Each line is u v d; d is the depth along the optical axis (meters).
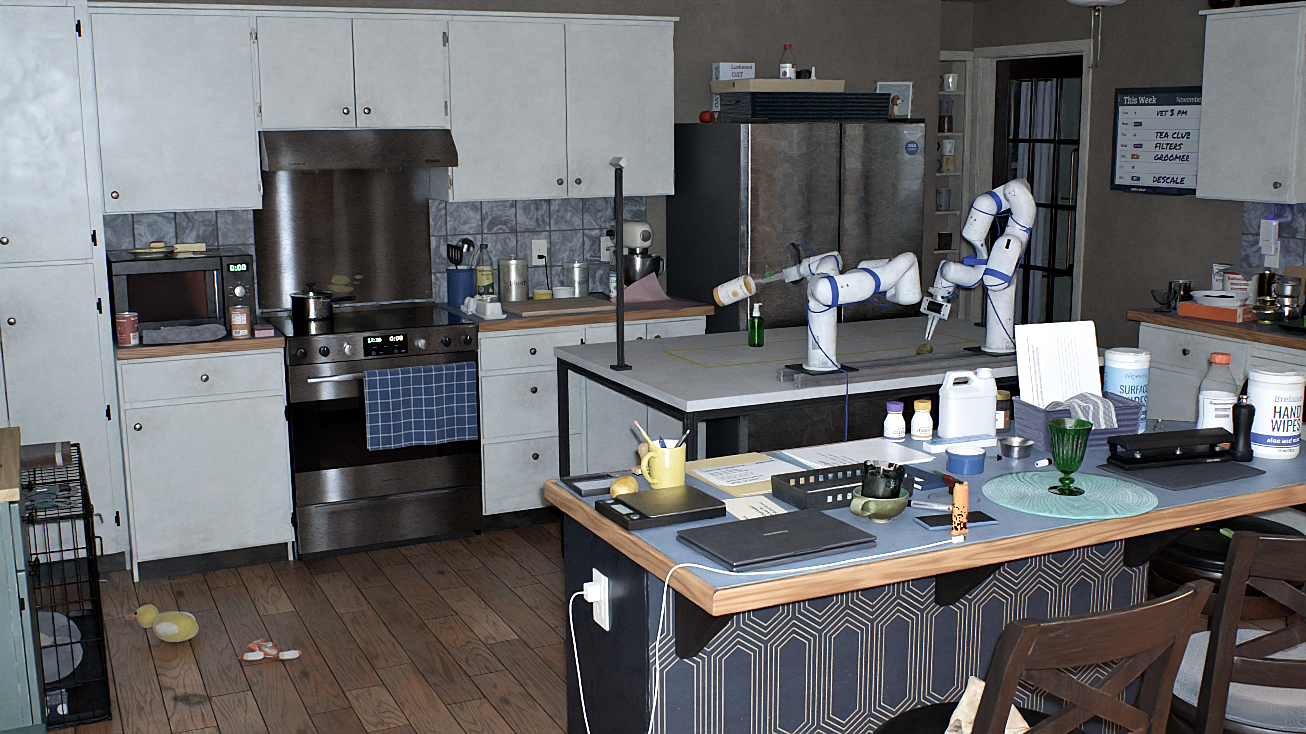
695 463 3.029
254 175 5.112
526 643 4.363
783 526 2.494
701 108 6.262
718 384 4.339
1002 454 3.094
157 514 4.864
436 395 5.154
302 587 4.898
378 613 4.635
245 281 5.005
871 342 5.148
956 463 2.934
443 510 5.327
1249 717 2.370
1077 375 3.261
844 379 4.336
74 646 4.035
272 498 5.042
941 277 4.755
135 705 3.891
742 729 2.672
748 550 2.355
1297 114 5.084
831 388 4.305
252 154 5.096
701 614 2.450
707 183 5.792
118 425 4.923
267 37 5.049
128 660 4.222
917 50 6.741
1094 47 6.435
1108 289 6.494
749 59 6.331
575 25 5.583
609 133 5.730
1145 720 2.067
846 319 5.787
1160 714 2.077
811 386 4.284
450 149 5.315
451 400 5.196
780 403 4.241
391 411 5.084
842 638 2.745
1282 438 3.029
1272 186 5.196
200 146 5.008
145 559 4.890
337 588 4.887
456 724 3.771
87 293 4.783
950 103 7.285
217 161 5.044
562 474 5.151
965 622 2.887
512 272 5.811
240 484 4.980
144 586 4.909
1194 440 2.964
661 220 6.266
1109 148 6.406
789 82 5.660
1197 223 5.956
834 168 5.635
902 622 2.809
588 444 5.590
